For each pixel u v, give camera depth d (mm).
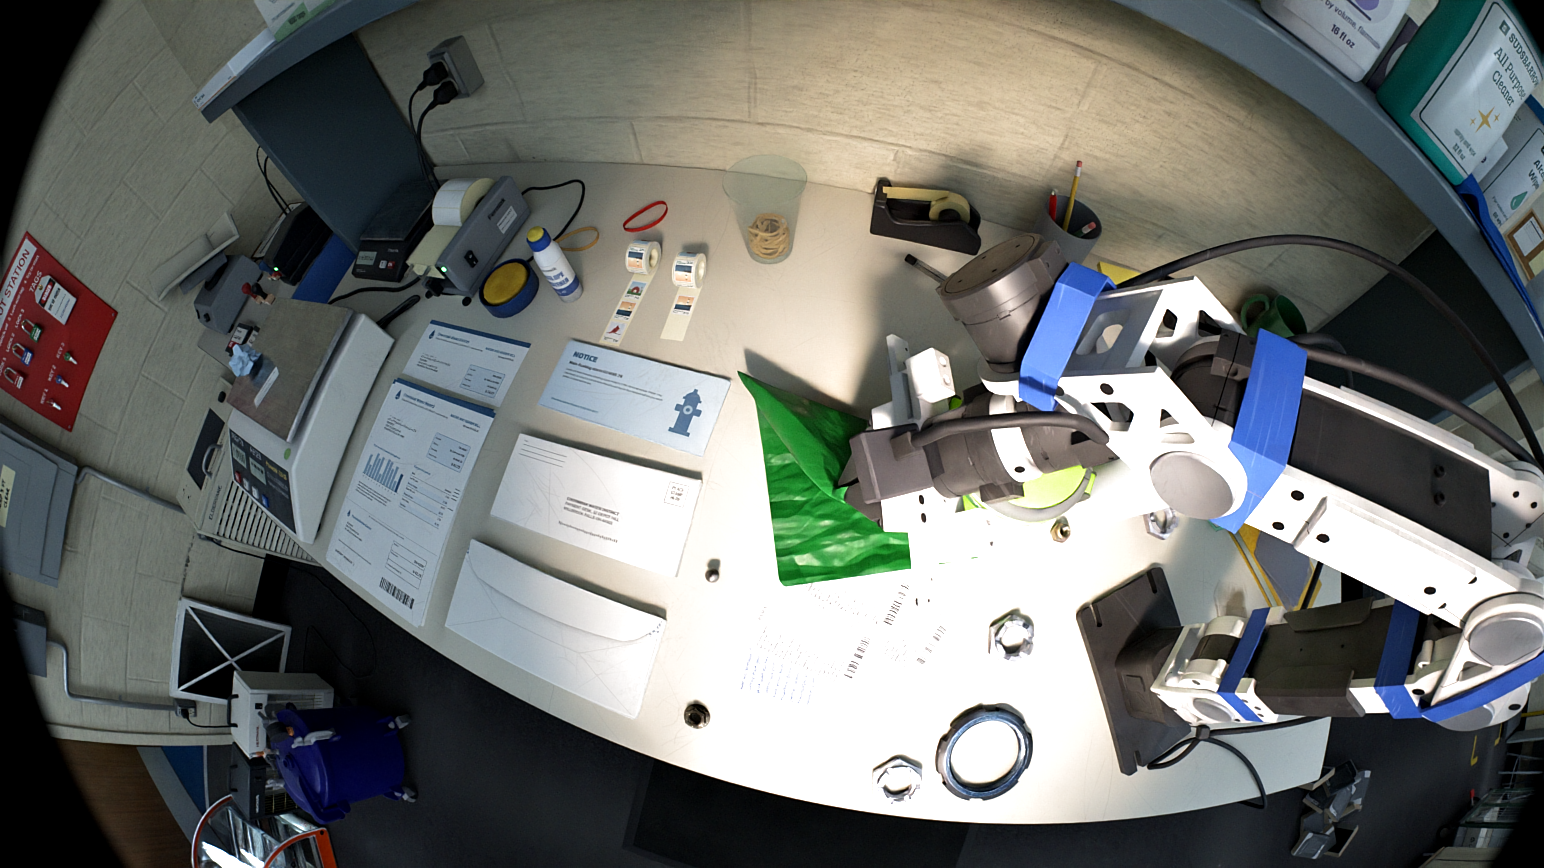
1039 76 412
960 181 590
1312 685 155
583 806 927
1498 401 382
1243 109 324
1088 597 432
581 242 614
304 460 401
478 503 466
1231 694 221
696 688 401
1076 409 193
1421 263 277
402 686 1007
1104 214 552
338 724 720
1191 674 272
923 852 889
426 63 491
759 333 551
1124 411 217
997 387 232
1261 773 318
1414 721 728
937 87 468
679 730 384
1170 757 350
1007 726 383
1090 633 407
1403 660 98
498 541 450
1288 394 133
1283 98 281
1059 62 386
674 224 623
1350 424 118
